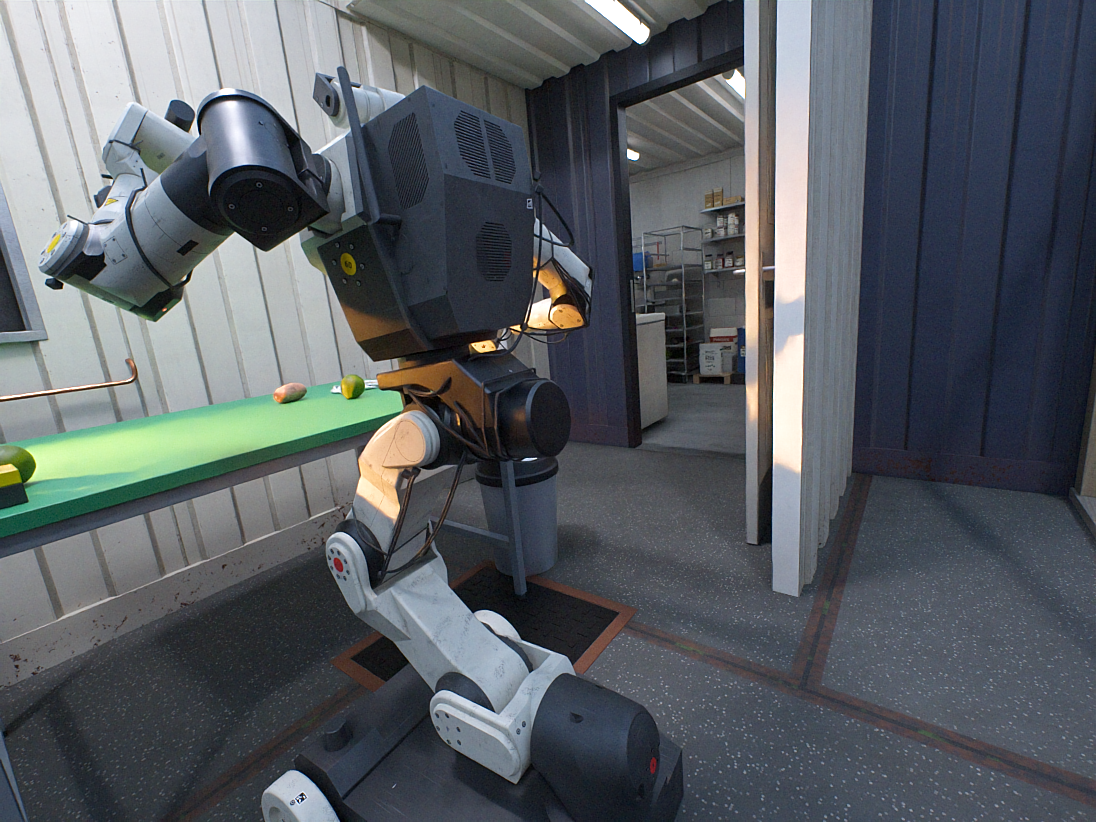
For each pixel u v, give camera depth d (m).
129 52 1.639
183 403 1.801
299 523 2.170
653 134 4.508
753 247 1.663
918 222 2.170
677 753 0.879
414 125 0.592
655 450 3.187
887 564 1.694
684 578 1.723
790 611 1.497
